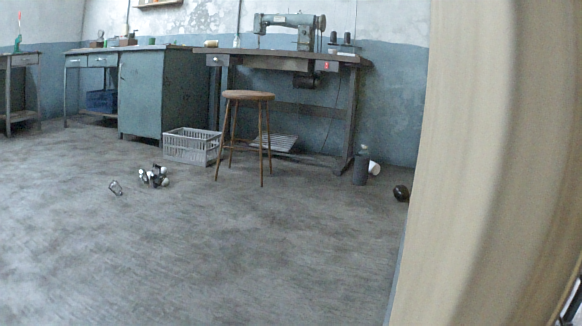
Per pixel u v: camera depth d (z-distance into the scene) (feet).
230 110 9.828
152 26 10.770
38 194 4.957
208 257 4.038
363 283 3.701
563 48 0.328
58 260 3.325
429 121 2.449
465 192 0.625
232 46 9.858
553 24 0.327
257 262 4.043
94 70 12.181
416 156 8.593
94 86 12.314
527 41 0.352
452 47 1.165
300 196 6.274
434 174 1.415
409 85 8.330
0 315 2.042
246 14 9.518
